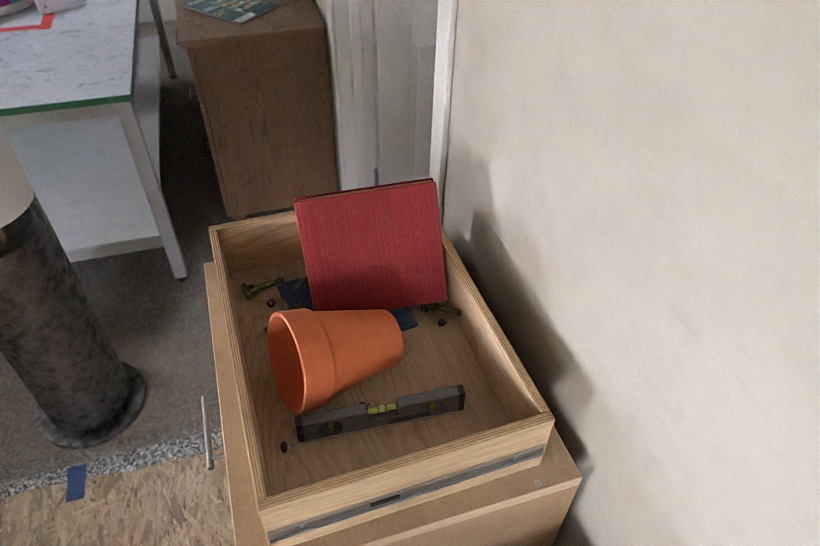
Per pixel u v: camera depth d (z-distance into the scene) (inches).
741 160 18.72
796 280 17.67
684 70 20.26
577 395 32.47
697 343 22.38
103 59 75.09
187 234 97.48
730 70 18.44
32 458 68.89
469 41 36.81
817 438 18.07
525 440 29.05
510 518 31.93
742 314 19.96
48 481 66.91
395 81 81.07
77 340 62.55
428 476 28.20
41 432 70.31
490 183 38.09
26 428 71.64
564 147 28.65
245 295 38.93
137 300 86.84
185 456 69.38
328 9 74.63
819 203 16.46
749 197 18.71
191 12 80.47
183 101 128.60
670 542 26.72
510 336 40.01
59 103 67.37
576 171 28.05
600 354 29.28
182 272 88.63
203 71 77.69
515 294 37.80
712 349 21.67
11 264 53.34
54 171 93.50
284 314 30.98
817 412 17.89
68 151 97.56
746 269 19.41
